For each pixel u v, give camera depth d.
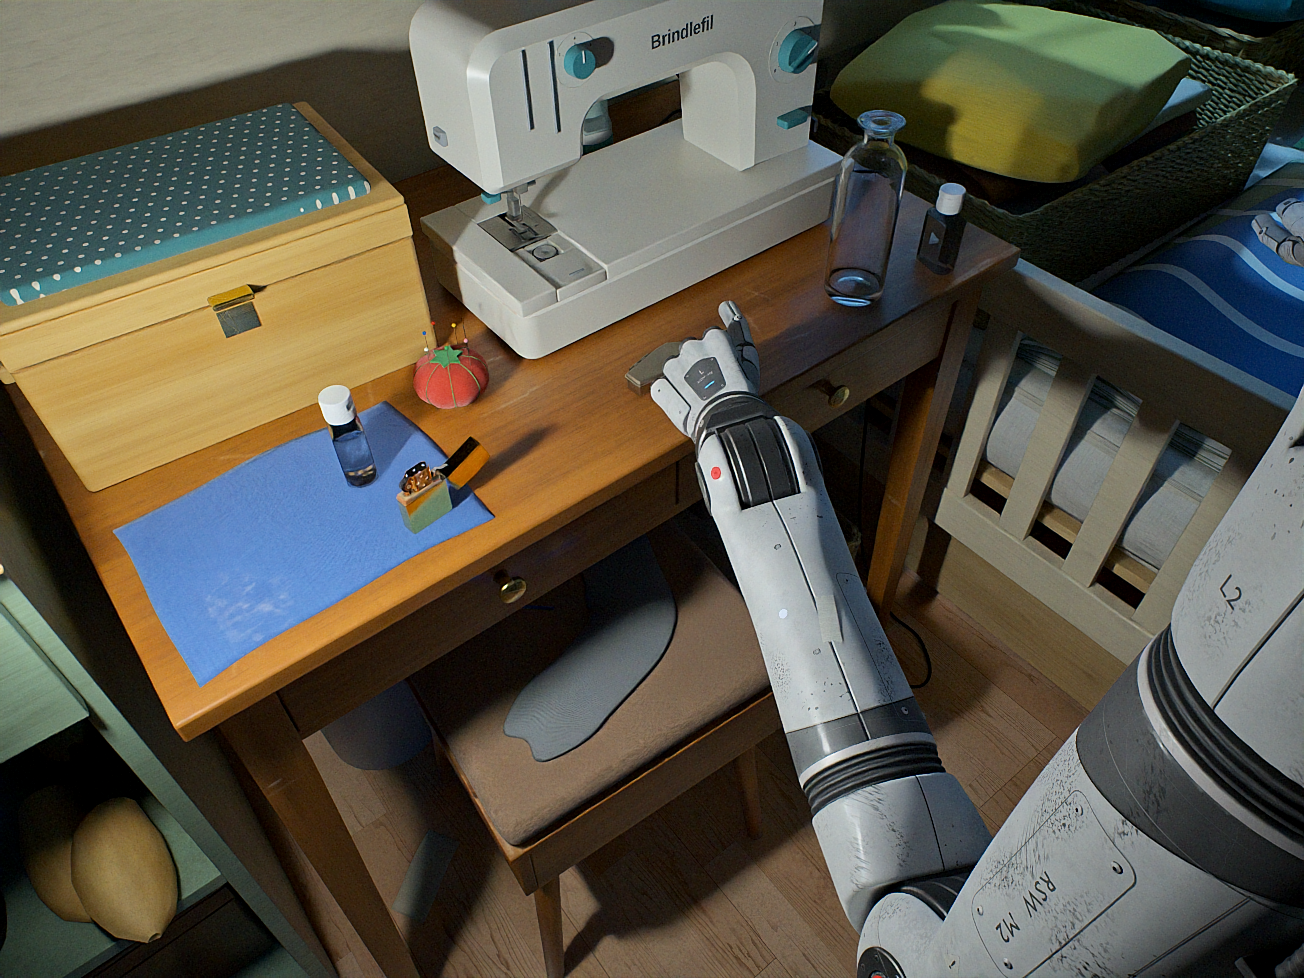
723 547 1.528
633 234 0.892
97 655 0.747
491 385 0.860
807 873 1.289
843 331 0.907
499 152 0.764
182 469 0.792
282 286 0.760
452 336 0.911
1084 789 0.321
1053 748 1.410
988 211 1.154
